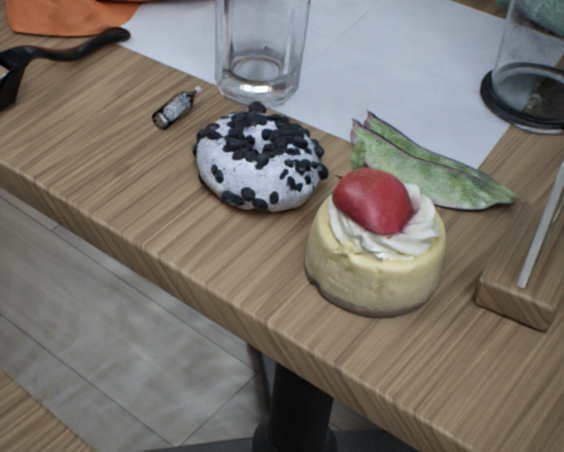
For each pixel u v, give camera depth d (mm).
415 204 543
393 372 520
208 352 1481
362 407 526
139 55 719
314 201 614
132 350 1478
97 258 1612
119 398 1415
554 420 502
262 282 563
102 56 716
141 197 610
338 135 661
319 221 548
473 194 610
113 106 674
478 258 583
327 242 537
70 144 644
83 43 710
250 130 616
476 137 665
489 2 791
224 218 599
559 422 501
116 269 1596
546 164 648
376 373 519
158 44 730
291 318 544
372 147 634
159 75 702
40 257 1609
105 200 607
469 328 544
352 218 524
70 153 637
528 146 661
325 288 549
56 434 831
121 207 603
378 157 631
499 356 531
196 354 1477
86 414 1393
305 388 1134
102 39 714
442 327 544
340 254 531
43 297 1547
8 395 858
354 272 530
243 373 1455
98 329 1505
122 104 676
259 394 1429
